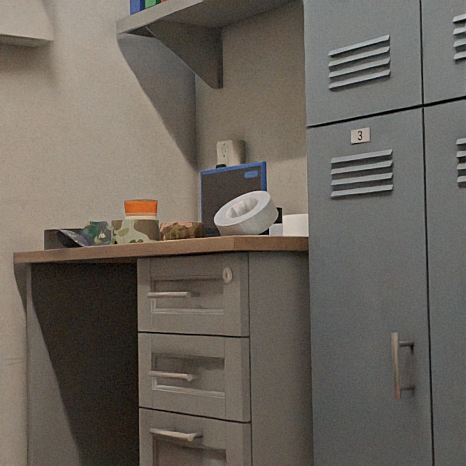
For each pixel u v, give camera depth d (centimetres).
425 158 180.6
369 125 191.4
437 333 177.9
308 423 206.1
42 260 257.8
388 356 186.9
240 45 291.2
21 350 273.1
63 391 273.2
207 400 206.3
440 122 178.0
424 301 180.3
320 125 203.6
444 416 176.5
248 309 199.5
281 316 203.6
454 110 175.6
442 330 177.1
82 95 286.7
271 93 280.2
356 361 193.2
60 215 281.2
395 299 185.7
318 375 201.4
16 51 276.3
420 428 180.7
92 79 288.7
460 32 174.3
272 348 202.0
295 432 204.2
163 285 220.5
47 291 272.0
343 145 196.7
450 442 175.5
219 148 291.0
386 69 188.2
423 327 180.4
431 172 179.4
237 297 199.1
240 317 198.3
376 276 189.4
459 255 174.4
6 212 272.5
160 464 220.5
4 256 271.6
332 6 199.7
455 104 175.5
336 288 197.7
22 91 276.7
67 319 274.8
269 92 280.9
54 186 280.6
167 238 246.2
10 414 270.6
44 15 270.8
